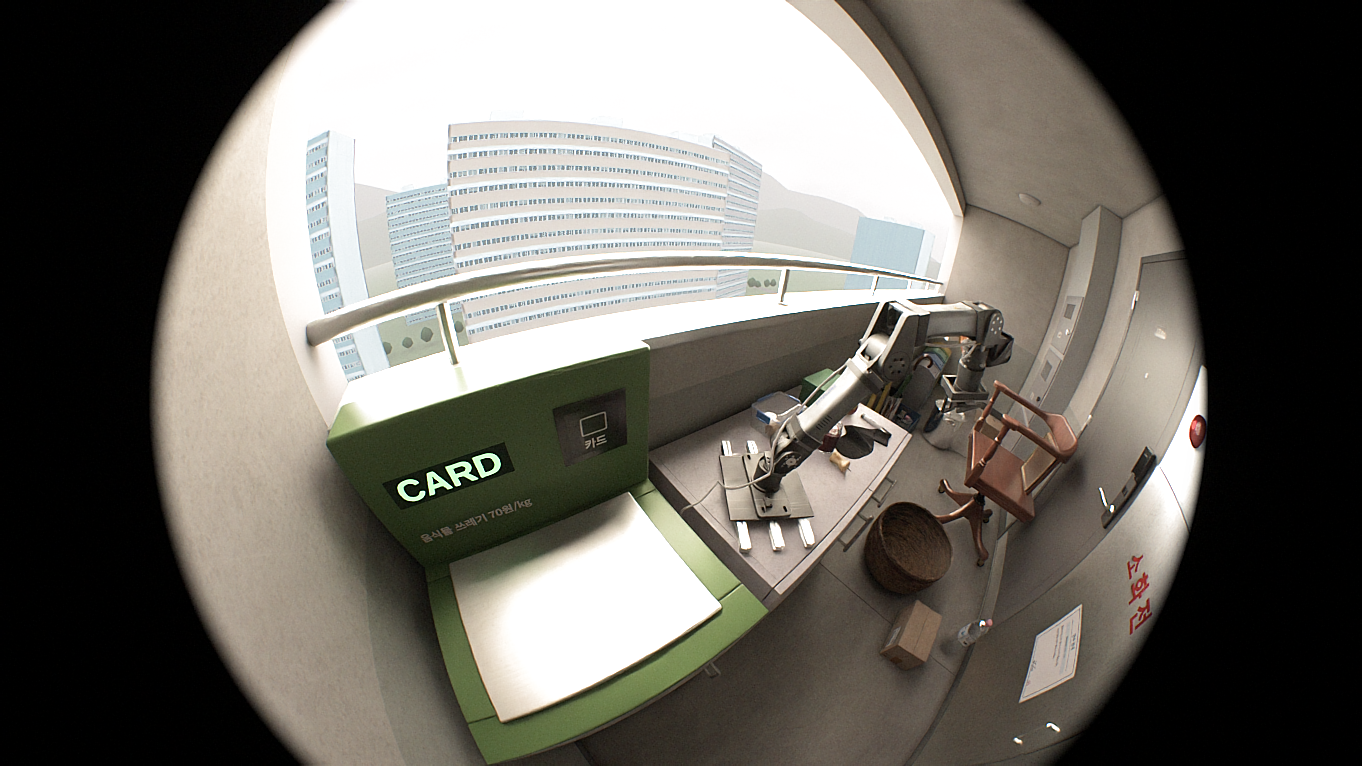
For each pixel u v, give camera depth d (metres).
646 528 0.519
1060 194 0.655
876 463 0.754
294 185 0.127
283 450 0.153
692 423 0.826
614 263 0.529
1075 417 0.834
